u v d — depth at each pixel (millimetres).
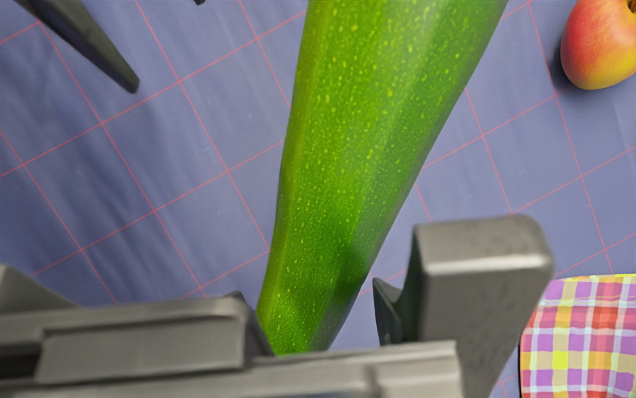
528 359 343
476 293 64
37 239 294
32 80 274
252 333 62
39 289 71
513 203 321
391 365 60
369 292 325
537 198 322
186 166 293
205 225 303
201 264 308
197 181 296
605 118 314
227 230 305
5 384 63
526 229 61
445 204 316
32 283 70
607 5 253
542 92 306
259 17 279
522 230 61
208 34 278
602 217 330
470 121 305
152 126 286
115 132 285
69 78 276
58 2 86
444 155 309
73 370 56
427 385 58
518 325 73
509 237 61
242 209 303
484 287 63
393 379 59
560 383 350
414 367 59
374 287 154
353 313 327
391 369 59
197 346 57
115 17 271
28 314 59
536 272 60
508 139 311
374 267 321
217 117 289
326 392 52
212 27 277
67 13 89
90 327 58
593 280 338
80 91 278
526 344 340
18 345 58
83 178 289
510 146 312
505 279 61
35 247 295
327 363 62
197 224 302
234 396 52
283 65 286
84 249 298
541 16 295
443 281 61
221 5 275
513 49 298
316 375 52
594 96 310
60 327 58
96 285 304
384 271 323
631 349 331
